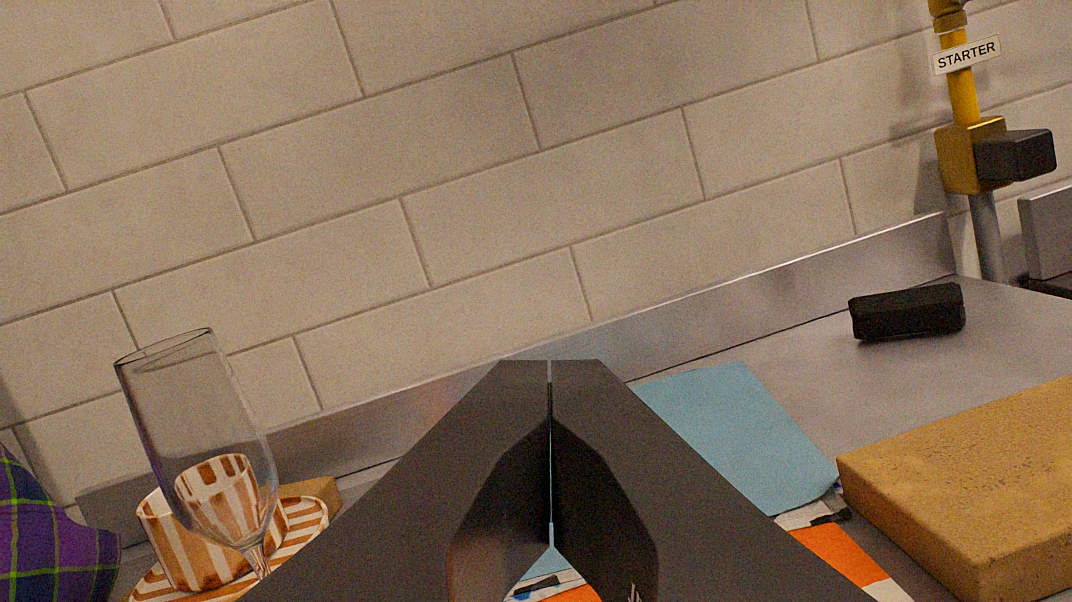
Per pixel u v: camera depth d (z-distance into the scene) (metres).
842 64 0.699
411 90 0.667
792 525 0.403
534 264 0.709
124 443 0.705
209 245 0.677
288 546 0.496
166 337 0.689
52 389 0.689
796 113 0.704
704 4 0.677
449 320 0.712
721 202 0.714
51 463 0.702
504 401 0.111
